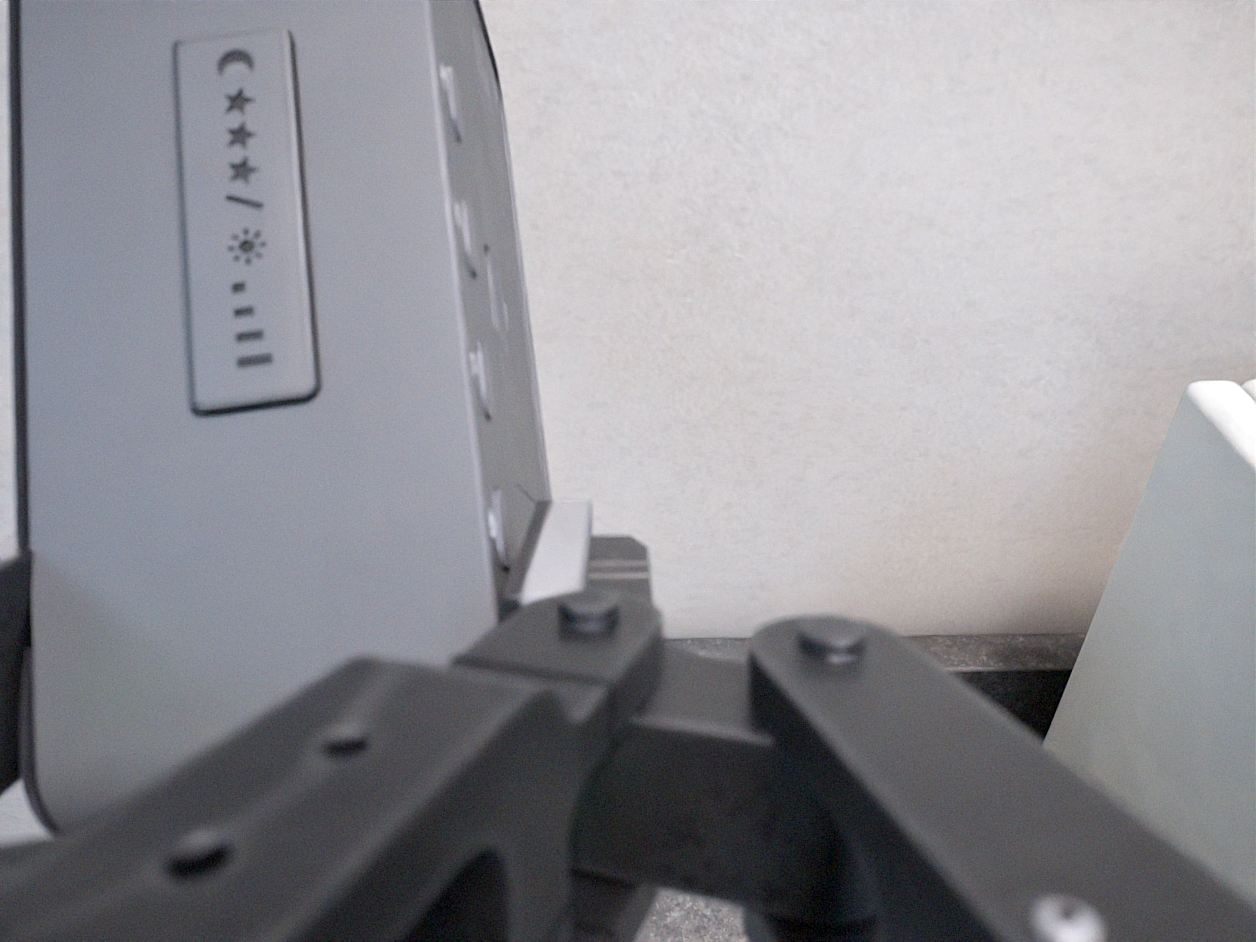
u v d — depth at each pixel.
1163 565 0.241
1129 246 0.256
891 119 0.236
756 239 0.258
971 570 0.337
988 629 0.356
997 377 0.284
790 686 0.058
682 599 0.351
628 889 0.068
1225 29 0.220
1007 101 0.232
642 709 0.066
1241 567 0.208
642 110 0.237
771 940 0.063
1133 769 0.259
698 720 0.064
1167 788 0.241
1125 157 0.240
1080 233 0.254
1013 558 0.332
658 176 0.248
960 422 0.295
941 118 0.235
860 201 0.250
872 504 0.318
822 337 0.277
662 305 0.272
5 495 0.329
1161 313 0.268
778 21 0.222
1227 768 0.214
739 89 0.233
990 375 0.284
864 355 0.281
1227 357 0.277
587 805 0.068
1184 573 0.231
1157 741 0.246
